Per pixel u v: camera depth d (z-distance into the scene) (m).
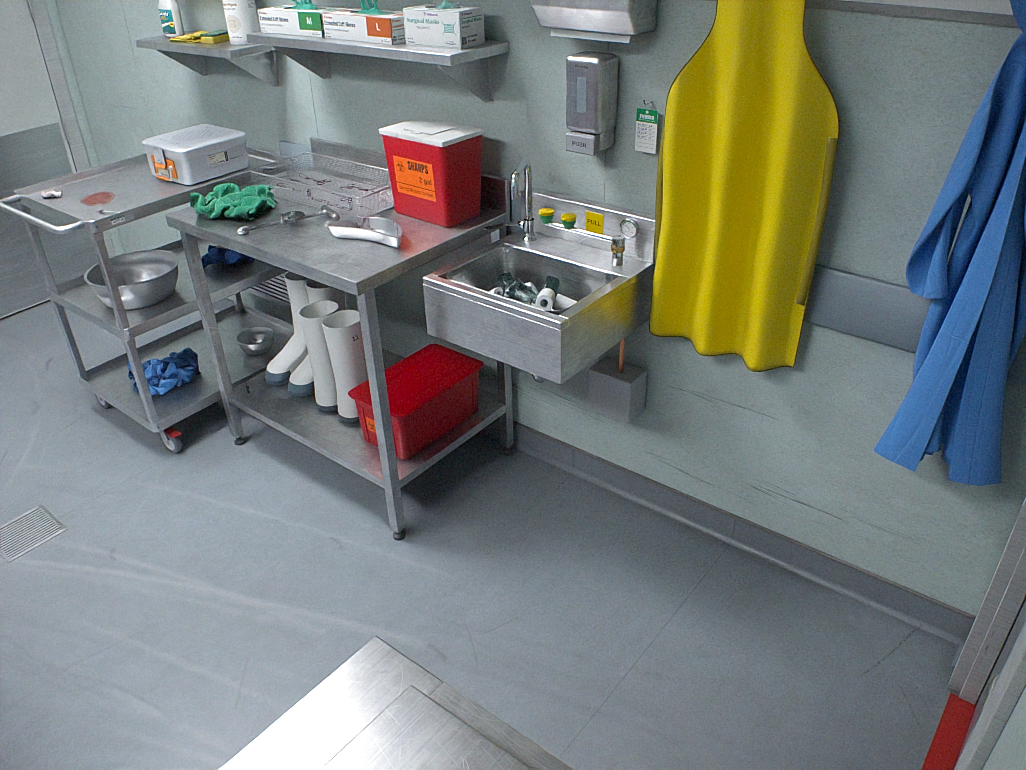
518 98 2.238
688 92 1.835
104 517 2.612
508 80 2.232
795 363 2.056
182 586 2.342
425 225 2.318
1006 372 1.617
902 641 2.103
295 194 2.586
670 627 2.174
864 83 1.659
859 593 2.234
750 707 1.949
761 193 1.871
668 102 1.867
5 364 3.513
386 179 2.658
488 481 2.735
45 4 3.608
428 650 2.128
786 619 2.184
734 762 1.824
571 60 1.971
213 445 2.949
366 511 2.616
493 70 2.249
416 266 2.149
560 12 1.899
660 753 1.851
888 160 1.697
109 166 2.929
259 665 2.093
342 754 0.855
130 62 3.442
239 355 3.239
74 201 2.651
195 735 1.913
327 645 2.148
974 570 1.983
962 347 1.607
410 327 3.002
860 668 2.035
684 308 2.150
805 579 2.308
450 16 2.050
